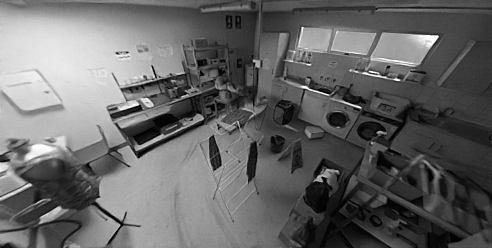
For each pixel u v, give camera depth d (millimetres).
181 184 2257
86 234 1676
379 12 2402
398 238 1553
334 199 2117
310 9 2255
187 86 3204
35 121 1891
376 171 1293
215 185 2260
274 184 2298
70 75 1968
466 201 623
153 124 3156
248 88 5117
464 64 1874
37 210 1251
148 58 2581
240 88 2261
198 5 2365
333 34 2995
